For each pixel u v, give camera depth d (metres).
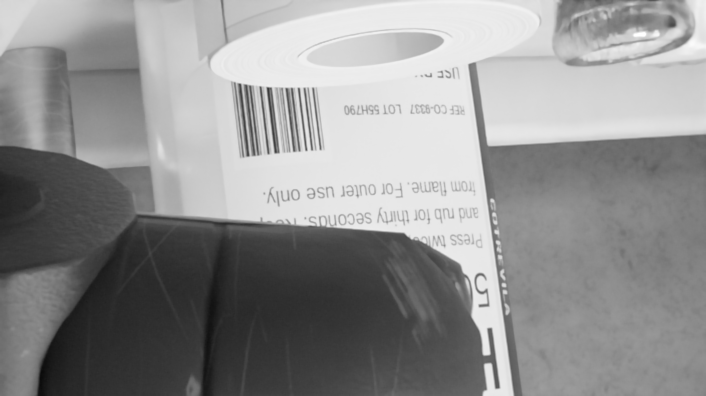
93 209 0.116
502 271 0.347
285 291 0.111
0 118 0.404
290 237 0.115
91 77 0.438
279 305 0.110
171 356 0.109
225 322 0.109
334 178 0.322
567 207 0.560
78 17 0.380
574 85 0.502
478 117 0.350
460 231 0.336
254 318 0.110
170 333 0.109
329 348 0.109
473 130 0.346
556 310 0.551
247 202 0.317
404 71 0.303
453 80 0.344
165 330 0.109
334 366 0.109
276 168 0.318
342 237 0.116
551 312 0.550
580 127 0.502
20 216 0.113
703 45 0.399
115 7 0.375
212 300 0.111
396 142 0.331
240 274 0.111
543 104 0.496
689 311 0.575
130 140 0.439
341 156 0.323
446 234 0.333
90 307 0.109
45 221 0.113
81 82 0.437
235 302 0.110
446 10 0.257
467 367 0.114
